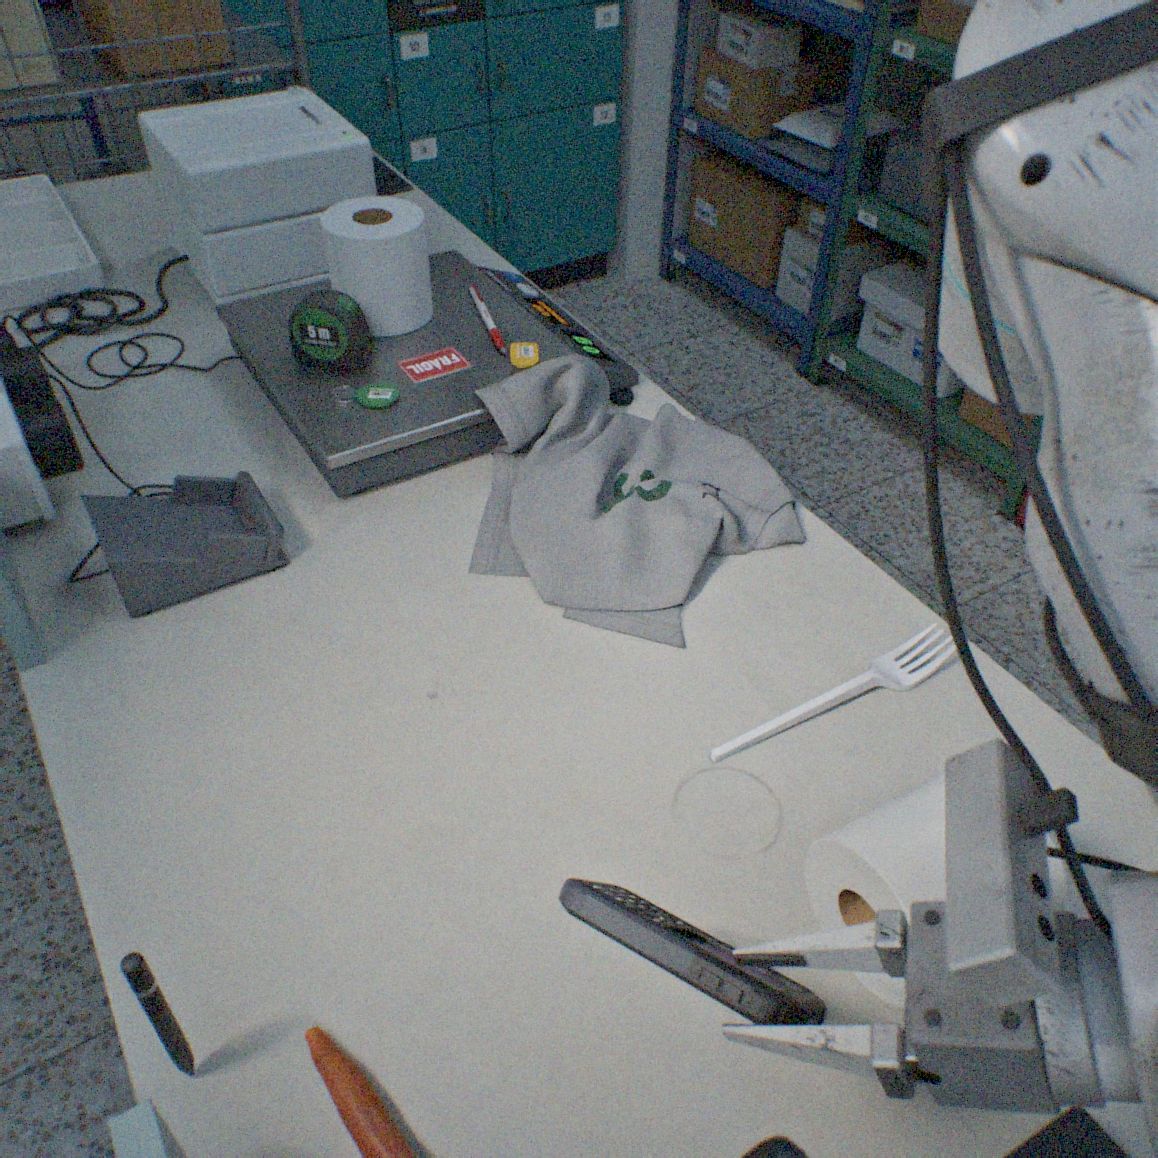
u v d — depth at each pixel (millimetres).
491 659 802
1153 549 268
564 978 613
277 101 1249
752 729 754
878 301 2556
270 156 1125
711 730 753
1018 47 273
